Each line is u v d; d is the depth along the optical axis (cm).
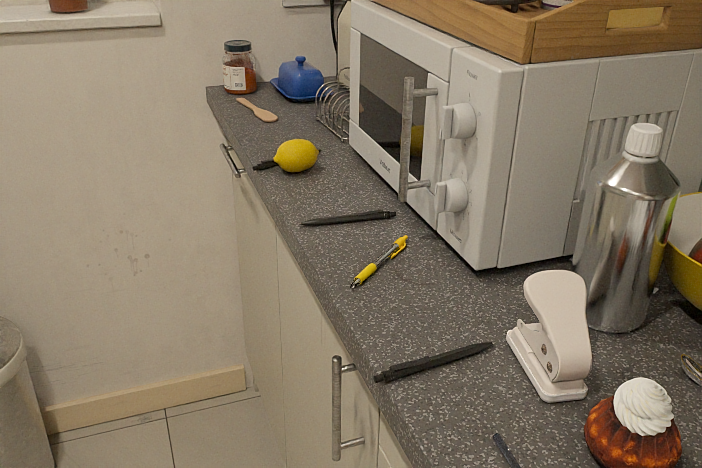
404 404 61.5
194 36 145.9
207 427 181.7
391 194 101.9
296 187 103.6
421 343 69.6
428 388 63.5
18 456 148.6
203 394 189.8
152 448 174.8
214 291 177.3
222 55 149.9
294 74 140.9
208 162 160.2
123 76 144.5
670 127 79.9
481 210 76.0
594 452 54.6
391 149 100.5
